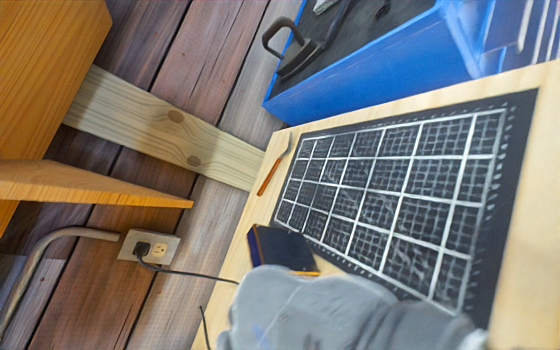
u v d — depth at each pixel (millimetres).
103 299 469
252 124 632
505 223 166
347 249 274
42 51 274
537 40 316
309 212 361
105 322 475
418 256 206
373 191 273
